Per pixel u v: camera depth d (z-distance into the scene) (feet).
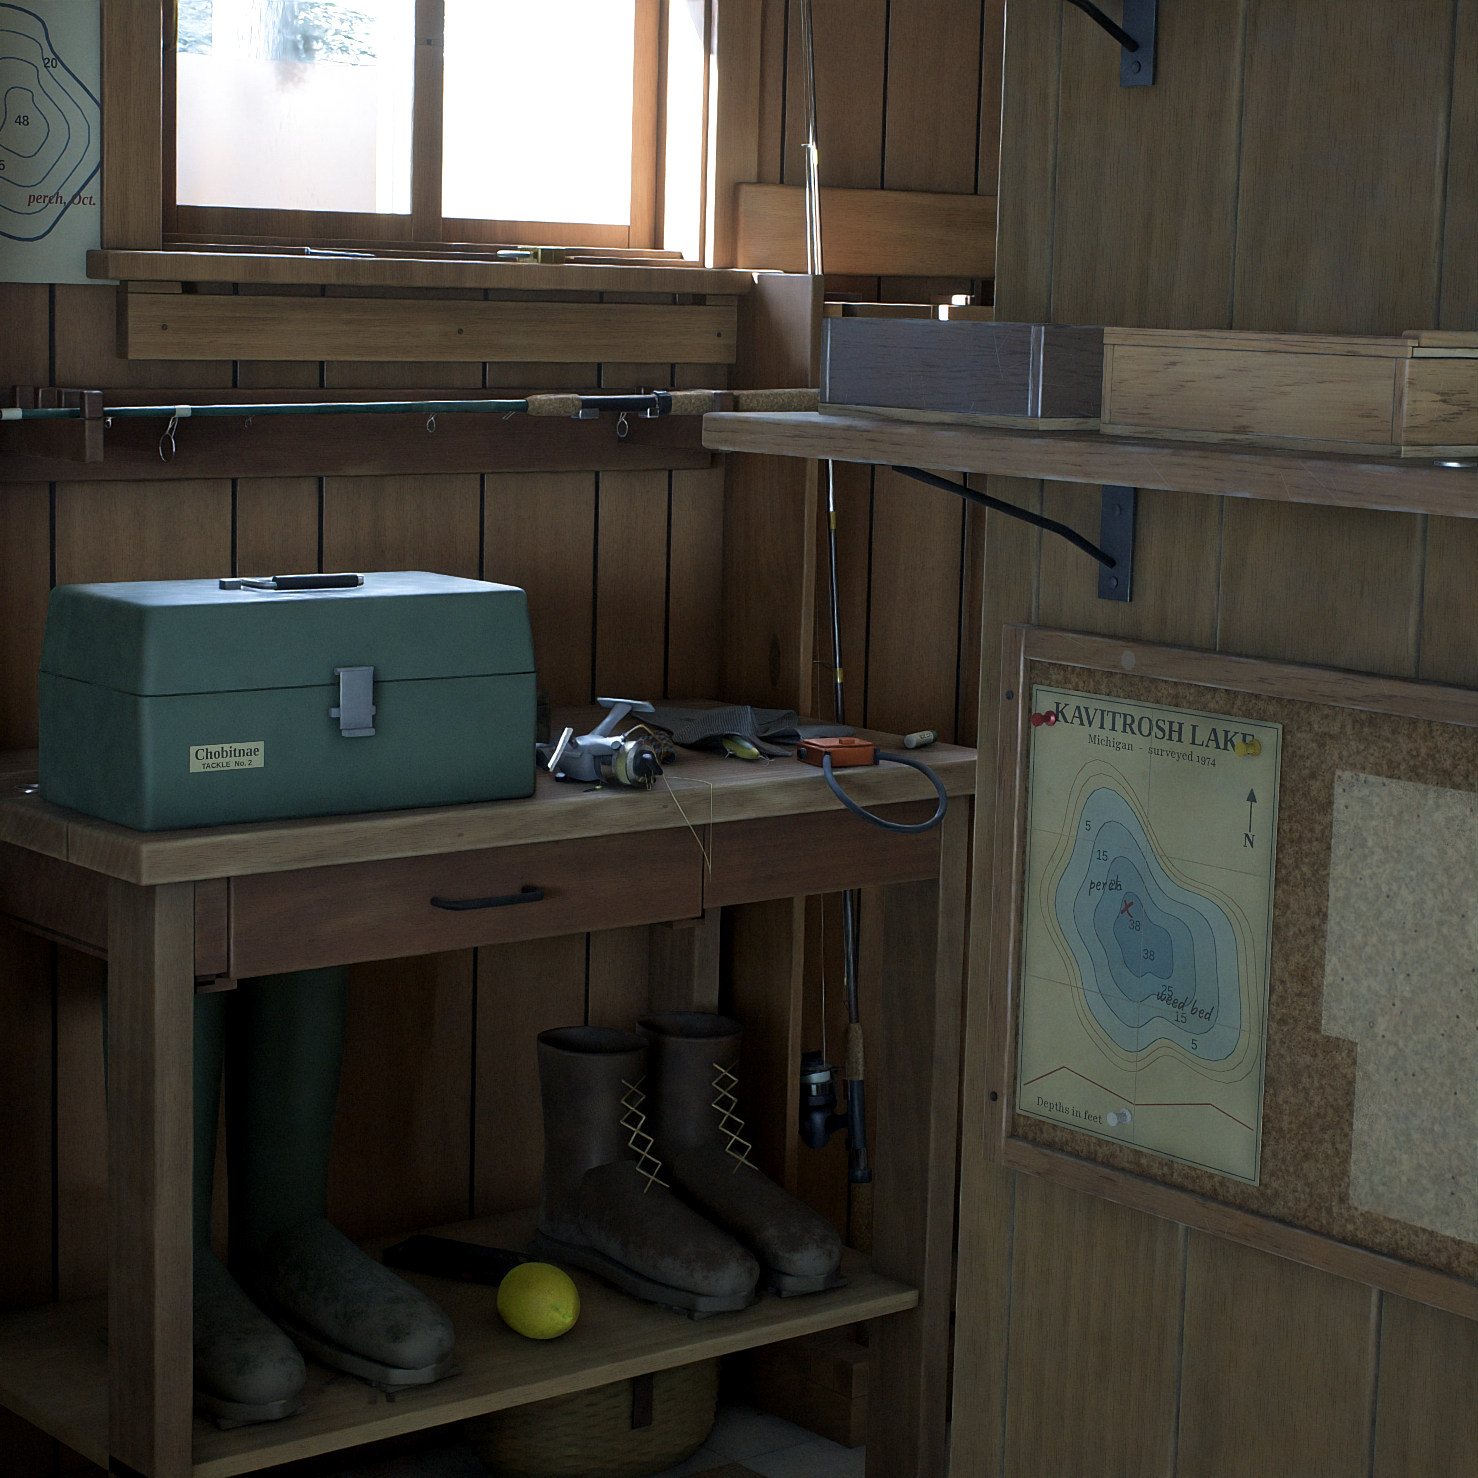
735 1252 10.528
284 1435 9.322
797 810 10.042
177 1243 8.902
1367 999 5.371
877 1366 11.038
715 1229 10.654
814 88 11.657
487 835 9.285
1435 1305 5.278
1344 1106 5.426
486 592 9.322
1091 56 5.756
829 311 11.526
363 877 9.145
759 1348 12.048
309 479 10.749
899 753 10.601
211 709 8.782
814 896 12.454
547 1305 10.107
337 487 10.824
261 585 9.073
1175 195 5.623
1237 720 5.547
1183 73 5.589
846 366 5.523
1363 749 5.341
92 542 10.260
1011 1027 6.031
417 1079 11.349
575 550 11.500
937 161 12.379
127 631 8.724
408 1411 9.546
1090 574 5.848
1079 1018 5.898
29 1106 10.373
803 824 10.207
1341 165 5.333
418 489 11.035
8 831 9.159
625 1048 11.108
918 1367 10.873
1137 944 5.771
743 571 11.803
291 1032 9.954
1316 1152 5.481
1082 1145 5.920
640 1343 10.214
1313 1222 5.498
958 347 5.317
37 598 10.161
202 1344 9.452
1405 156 5.229
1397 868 5.302
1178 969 5.697
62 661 9.028
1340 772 5.382
